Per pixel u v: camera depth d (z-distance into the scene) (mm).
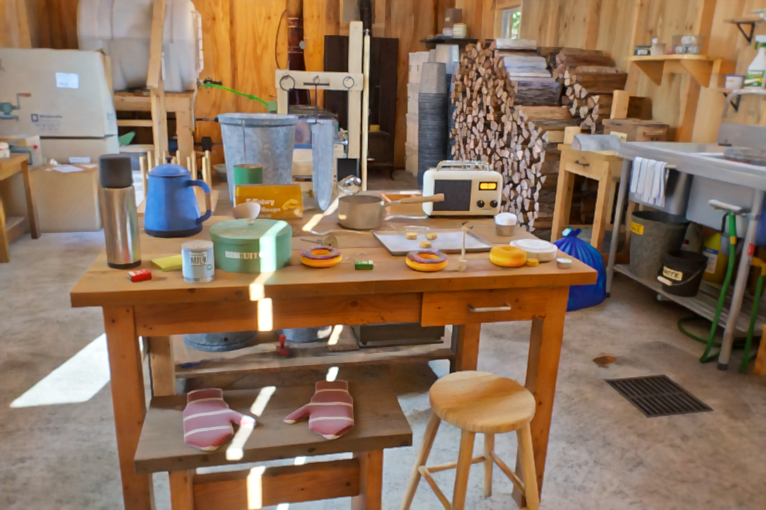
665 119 3988
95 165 4713
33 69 4591
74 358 2575
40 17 6600
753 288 3043
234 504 1428
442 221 1993
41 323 2908
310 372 2526
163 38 6095
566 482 1890
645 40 4160
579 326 3097
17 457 1918
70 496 1753
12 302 3150
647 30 4136
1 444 1980
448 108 6066
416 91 7187
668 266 3021
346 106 7605
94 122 4771
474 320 1530
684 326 3144
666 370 2654
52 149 4756
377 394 1493
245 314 1415
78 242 4248
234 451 1257
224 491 1412
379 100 7653
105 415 2164
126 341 1357
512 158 4421
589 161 3605
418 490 1830
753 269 3331
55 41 6809
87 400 2257
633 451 2061
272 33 7274
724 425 2239
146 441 1274
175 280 1354
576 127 3942
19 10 5964
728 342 2628
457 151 5546
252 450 1265
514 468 1949
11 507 1702
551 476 1916
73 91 4686
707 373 2639
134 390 1395
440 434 2120
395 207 2168
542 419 1677
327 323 1467
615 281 3818
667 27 3941
